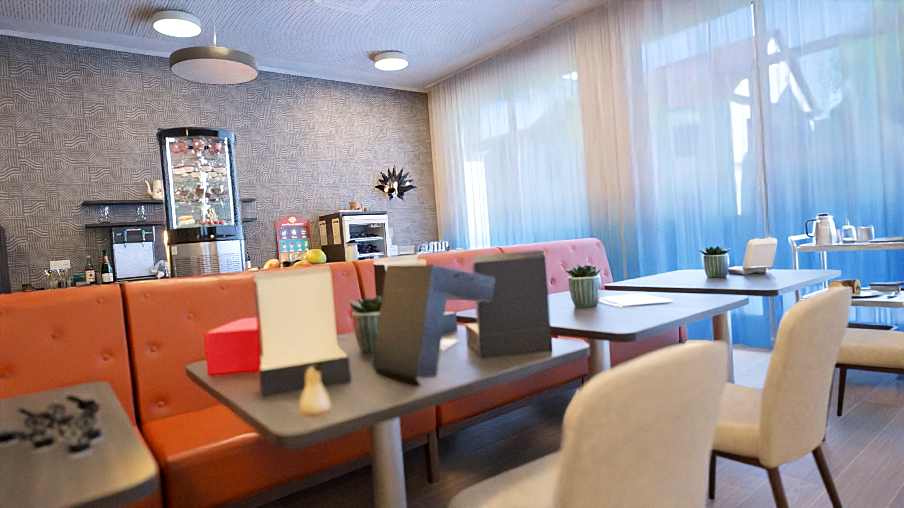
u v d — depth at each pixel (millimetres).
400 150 7340
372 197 7042
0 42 4721
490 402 2484
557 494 887
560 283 3707
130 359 2145
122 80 5296
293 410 1074
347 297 2716
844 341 2381
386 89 7227
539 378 2696
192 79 3996
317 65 6286
